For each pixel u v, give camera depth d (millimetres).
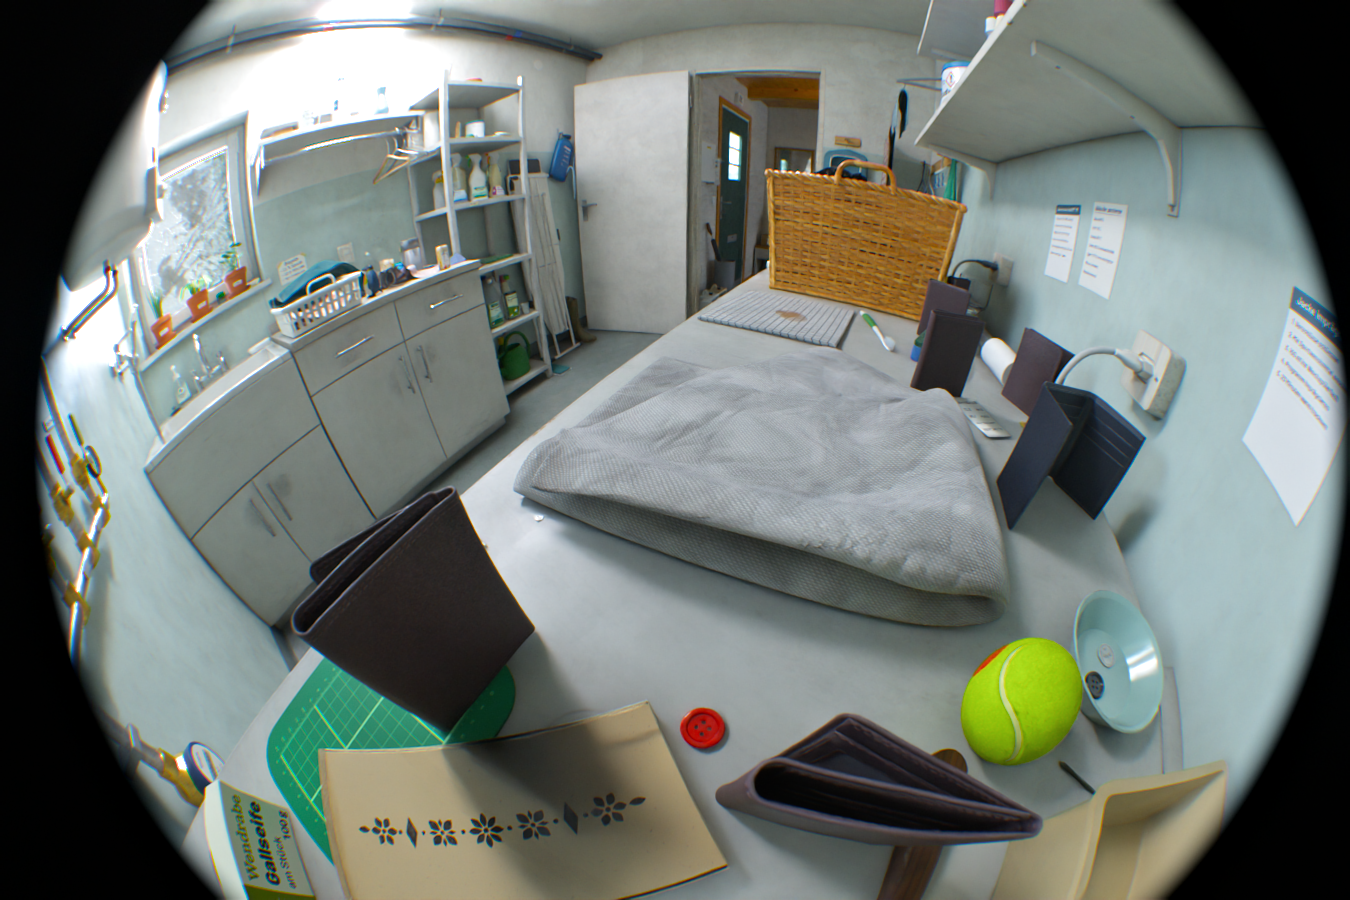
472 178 1402
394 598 102
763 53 1550
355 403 1056
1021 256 580
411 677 110
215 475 533
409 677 109
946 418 271
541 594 210
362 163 1017
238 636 441
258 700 336
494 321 1886
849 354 506
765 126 3732
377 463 1201
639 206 2399
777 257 787
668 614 204
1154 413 192
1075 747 95
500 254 2094
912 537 176
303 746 89
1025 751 84
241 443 628
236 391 585
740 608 207
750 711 158
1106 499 223
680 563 233
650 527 235
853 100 1562
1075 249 360
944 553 167
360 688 134
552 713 152
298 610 72
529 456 274
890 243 613
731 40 1546
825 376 422
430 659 120
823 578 202
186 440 414
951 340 365
